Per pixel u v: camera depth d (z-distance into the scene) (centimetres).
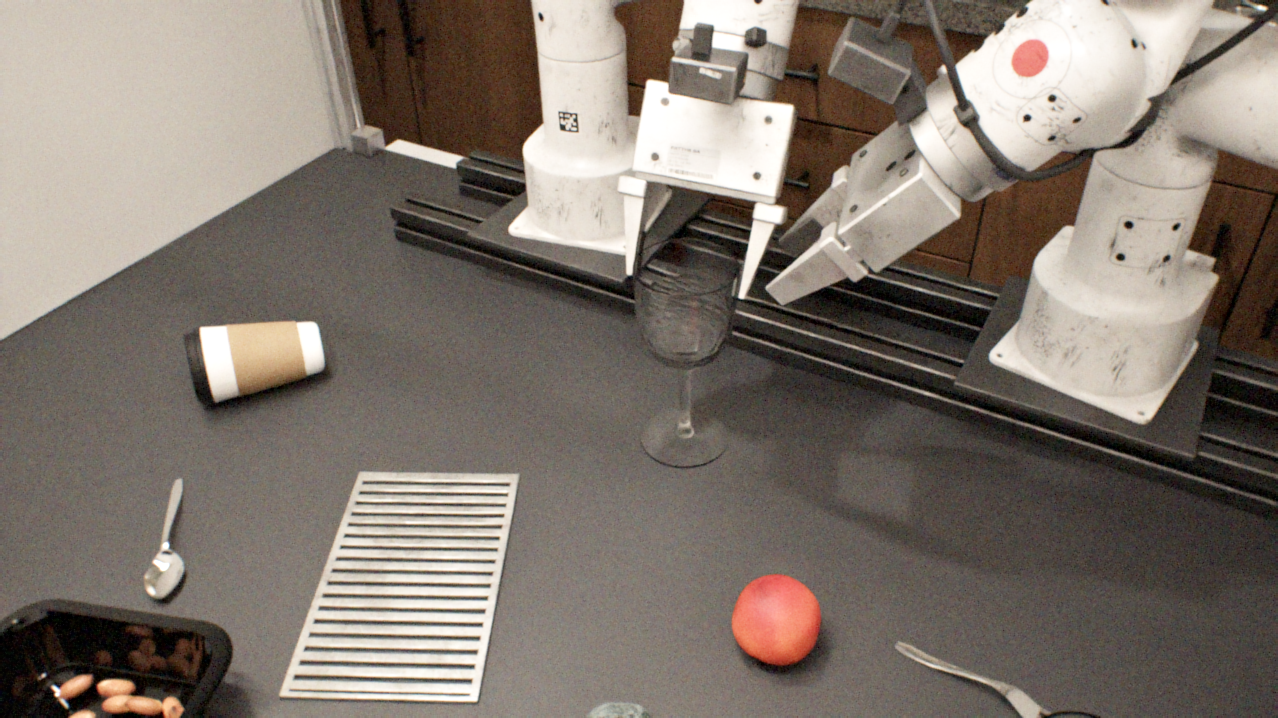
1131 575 69.8
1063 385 77.8
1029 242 148.4
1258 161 63.0
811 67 148.0
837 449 80.4
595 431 82.6
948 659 64.7
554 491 77.3
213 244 107.0
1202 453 73.5
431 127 195.1
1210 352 81.9
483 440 82.0
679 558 71.8
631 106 169.5
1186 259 79.2
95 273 100.7
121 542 73.8
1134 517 74.0
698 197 103.5
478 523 74.3
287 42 113.2
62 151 93.8
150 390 87.8
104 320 96.3
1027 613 67.4
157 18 98.2
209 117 107.1
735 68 60.7
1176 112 64.6
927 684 63.3
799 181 157.1
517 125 184.1
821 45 147.1
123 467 80.1
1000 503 75.4
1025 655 64.8
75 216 96.9
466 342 92.5
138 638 62.3
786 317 87.7
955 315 91.3
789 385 86.8
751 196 70.7
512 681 64.0
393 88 194.2
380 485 77.5
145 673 63.4
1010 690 61.5
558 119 91.3
